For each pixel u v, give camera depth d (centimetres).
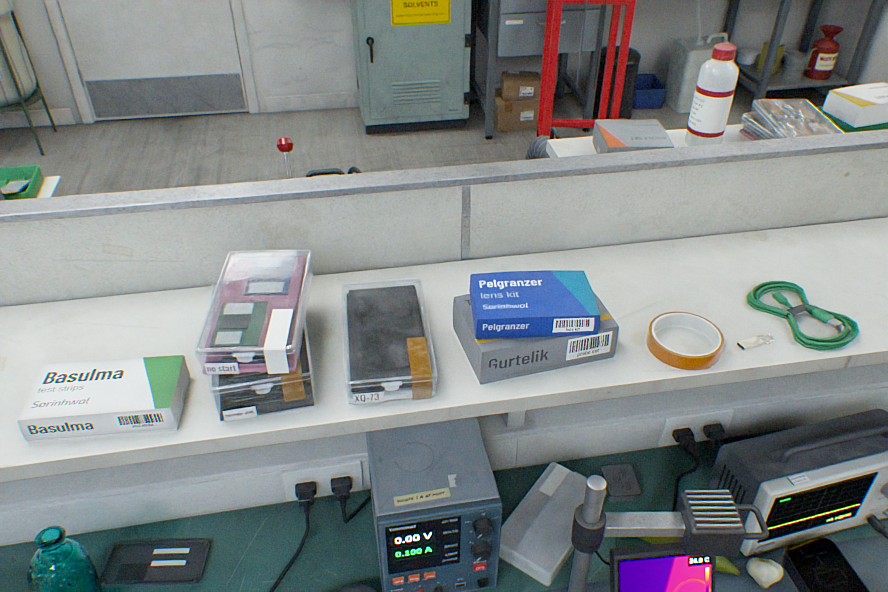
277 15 405.4
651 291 99.8
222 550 114.4
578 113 437.5
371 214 98.6
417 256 104.0
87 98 412.7
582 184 102.1
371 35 374.8
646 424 126.7
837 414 135.0
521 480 125.5
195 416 80.8
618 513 89.6
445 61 389.9
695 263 105.2
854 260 106.1
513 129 417.4
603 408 126.6
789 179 108.3
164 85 415.9
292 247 99.4
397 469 102.4
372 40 376.0
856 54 422.1
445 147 400.0
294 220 97.0
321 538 116.2
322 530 117.4
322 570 111.8
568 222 105.4
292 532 117.0
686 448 126.0
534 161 101.7
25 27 386.6
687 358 86.3
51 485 113.0
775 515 108.0
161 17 395.5
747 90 467.0
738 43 466.8
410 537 97.9
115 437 78.4
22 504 110.7
